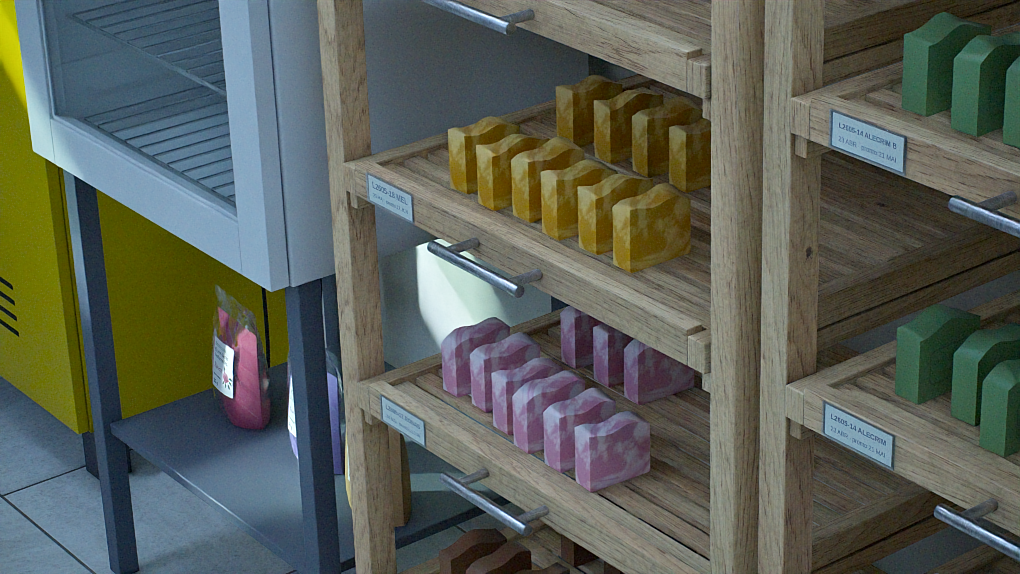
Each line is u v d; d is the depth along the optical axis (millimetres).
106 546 3344
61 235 3302
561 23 2078
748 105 1935
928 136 1768
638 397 2491
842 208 2314
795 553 2054
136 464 3555
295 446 3050
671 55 1969
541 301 3089
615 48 2027
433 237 2717
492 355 2474
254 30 2481
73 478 3522
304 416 2700
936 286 2209
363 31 2412
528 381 2437
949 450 1851
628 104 2425
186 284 3454
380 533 2643
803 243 1934
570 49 2753
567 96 2455
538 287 2222
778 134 1896
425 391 2584
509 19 2091
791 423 1992
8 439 3638
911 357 1934
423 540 3330
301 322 2646
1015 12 2154
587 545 2278
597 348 2529
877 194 2353
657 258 2208
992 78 1786
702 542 2243
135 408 3468
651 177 2400
